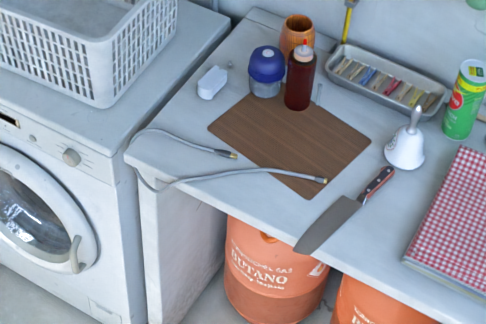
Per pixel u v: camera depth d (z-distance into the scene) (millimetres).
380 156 1732
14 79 1882
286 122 1783
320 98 1826
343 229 1629
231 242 2226
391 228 1630
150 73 1886
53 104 1836
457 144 1751
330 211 1648
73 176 1932
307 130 1770
